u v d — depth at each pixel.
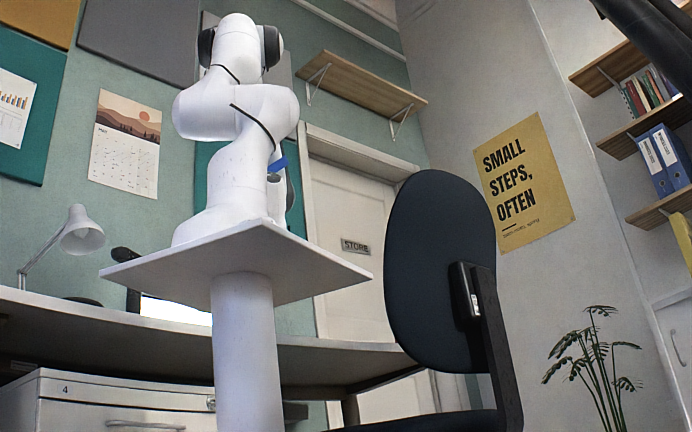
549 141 3.231
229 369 0.794
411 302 1.119
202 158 2.437
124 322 1.014
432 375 2.913
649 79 2.679
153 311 1.524
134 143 2.238
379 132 3.594
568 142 3.140
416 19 4.446
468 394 2.827
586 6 3.378
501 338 1.154
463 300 1.167
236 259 0.848
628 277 2.602
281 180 1.408
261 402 0.769
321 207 3.093
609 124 2.997
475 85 3.785
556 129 3.227
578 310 2.716
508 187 3.291
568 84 3.278
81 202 1.926
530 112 3.399
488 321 1.148
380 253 3.230
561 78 3.309
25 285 1.603
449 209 1.290
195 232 0.858
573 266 2.835
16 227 1.685
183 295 0.956
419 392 2.807
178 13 2.806
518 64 3.595
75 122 2.083
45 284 1.657
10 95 1.889
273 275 0.923
